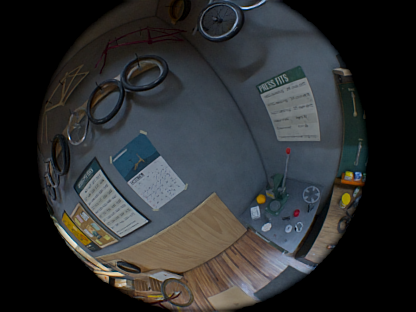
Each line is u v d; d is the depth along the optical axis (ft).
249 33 0.994
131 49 1.543
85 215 1.025
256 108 2.506
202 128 2.589
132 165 1.930
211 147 2.706
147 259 1.762
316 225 0.980
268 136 2.727
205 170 2.657
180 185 2.393
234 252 2.843
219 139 2.799
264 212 2.331
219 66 2.425
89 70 0.983
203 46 2.139
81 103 1.127
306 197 1.591
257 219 2.271
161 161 2.206
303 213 1.310
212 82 2.675
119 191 1.763
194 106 2.484
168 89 2.193
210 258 2.929
